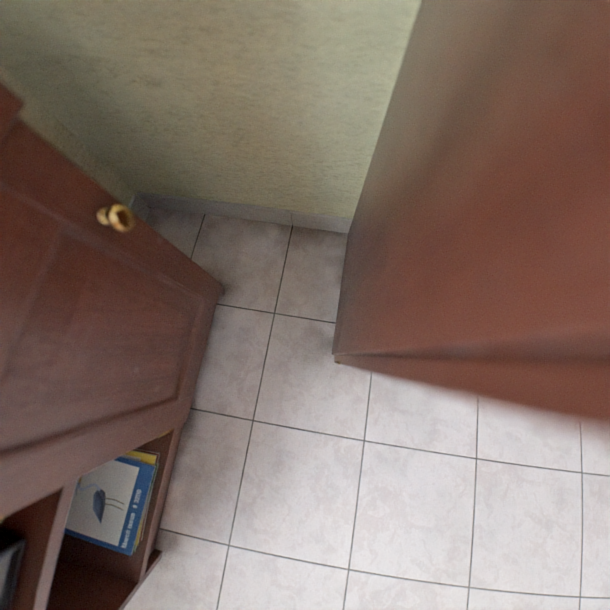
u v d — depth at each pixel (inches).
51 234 8.18
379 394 24.20
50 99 16.35
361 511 21.71
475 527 21.17
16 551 9.54
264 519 21.67
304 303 26.59
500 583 19.99
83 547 18.22
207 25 11.22
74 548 18.19
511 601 19.59
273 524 21.56
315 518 21.64
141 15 11.01
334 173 20.03
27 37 12.21
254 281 27.30
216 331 25.98
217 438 23.41
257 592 20.23
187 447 23.24
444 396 24.04
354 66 12.14
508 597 19.68
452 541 20.95
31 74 14.49
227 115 16.18
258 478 22.52
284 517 21.69
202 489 22.33
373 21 10.19
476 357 3.25
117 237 11.04
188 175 23.21
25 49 12.89
